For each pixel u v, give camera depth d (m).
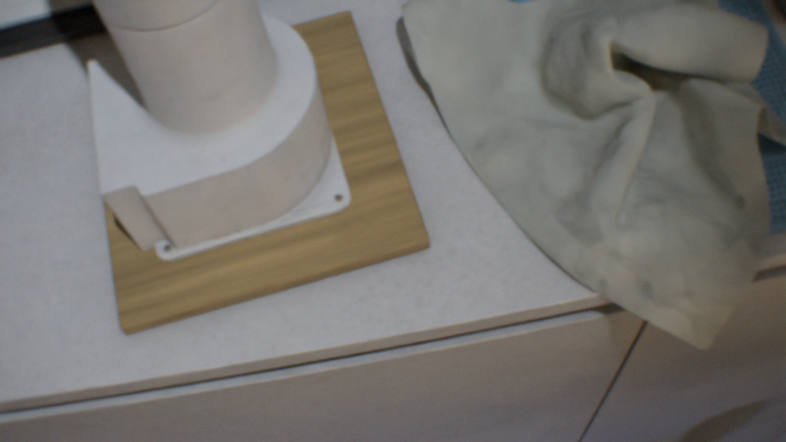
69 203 0.567
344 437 0.699
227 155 0.469
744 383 0.813
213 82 0.431
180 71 0.416
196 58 0.411
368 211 0.531
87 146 0.589
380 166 0.546
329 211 0.528
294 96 0.484
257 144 0.470
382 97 0.587
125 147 0.477
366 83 0.578
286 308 0.519
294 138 0.479
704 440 1.072
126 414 0.558
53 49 0.637
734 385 0.811
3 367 0.513
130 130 0.483
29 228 0.560
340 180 0.537
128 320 0.508
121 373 0.506
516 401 0.692
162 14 0.377
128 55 0.414
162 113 0.457
